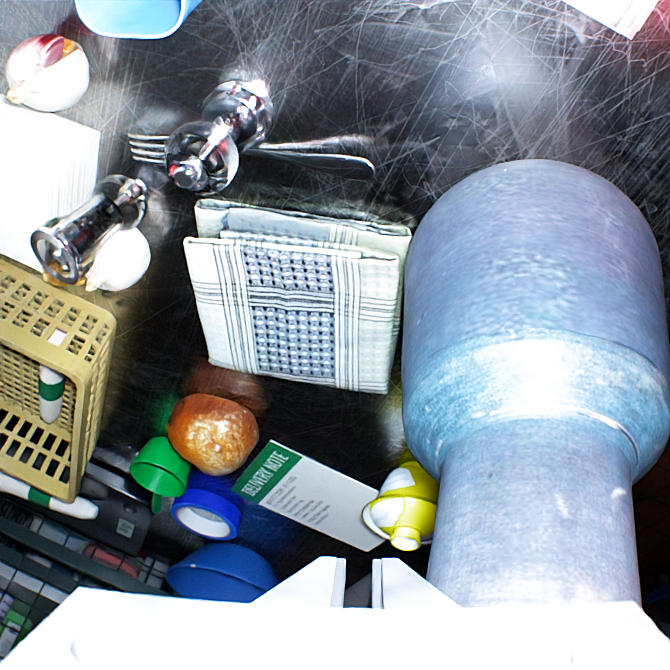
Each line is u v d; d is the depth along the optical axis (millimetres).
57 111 438
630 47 319
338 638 63
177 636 63
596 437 237
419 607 97
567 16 317
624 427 244
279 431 659
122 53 395
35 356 515
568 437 234
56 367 518
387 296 472
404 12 339
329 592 104
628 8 300
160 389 657
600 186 313
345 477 690
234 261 475
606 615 65
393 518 591
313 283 480
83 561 963
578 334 244
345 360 531
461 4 328
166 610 68
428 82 366
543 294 259
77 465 645
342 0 342
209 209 468
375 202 437
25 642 58
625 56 323
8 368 709
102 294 572
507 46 338
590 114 354
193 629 64
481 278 280
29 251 438
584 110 353
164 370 632
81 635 58
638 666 54
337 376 545
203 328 536
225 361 559
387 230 447
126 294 564
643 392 244
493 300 267
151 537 957
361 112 391
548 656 58
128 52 393
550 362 243
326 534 802
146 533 874
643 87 333
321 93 388
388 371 542
